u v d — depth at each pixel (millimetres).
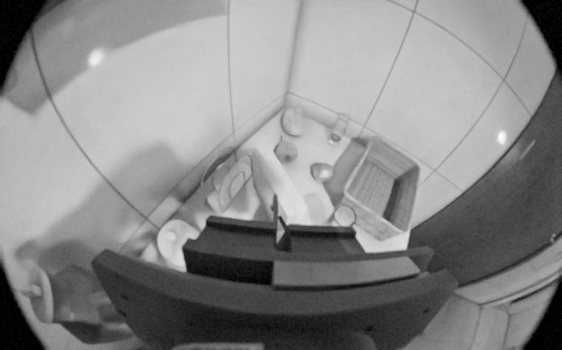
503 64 147
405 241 403
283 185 315
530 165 194
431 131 428
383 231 356
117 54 123
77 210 146
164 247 269
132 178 241
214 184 440
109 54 113
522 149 203
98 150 162
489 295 615
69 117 100
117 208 227
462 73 261
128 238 270
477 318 664
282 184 316
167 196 347
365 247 388
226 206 407
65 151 109
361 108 524
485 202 407
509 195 308
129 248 279
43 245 78
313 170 476
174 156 319
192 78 261
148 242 335
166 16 146
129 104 181
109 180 196
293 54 505
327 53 452
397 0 237
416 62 330
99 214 191
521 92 137
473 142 347
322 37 421
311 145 557
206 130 370
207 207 403
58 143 95
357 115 549
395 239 405
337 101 553
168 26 161
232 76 347
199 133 355
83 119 122
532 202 215
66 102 88
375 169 529
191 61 238
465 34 185
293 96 627
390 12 273
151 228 331
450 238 623
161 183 315
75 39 57
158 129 253
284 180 321
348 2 307
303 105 633
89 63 94
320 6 349
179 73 232
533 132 144
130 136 207
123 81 154
